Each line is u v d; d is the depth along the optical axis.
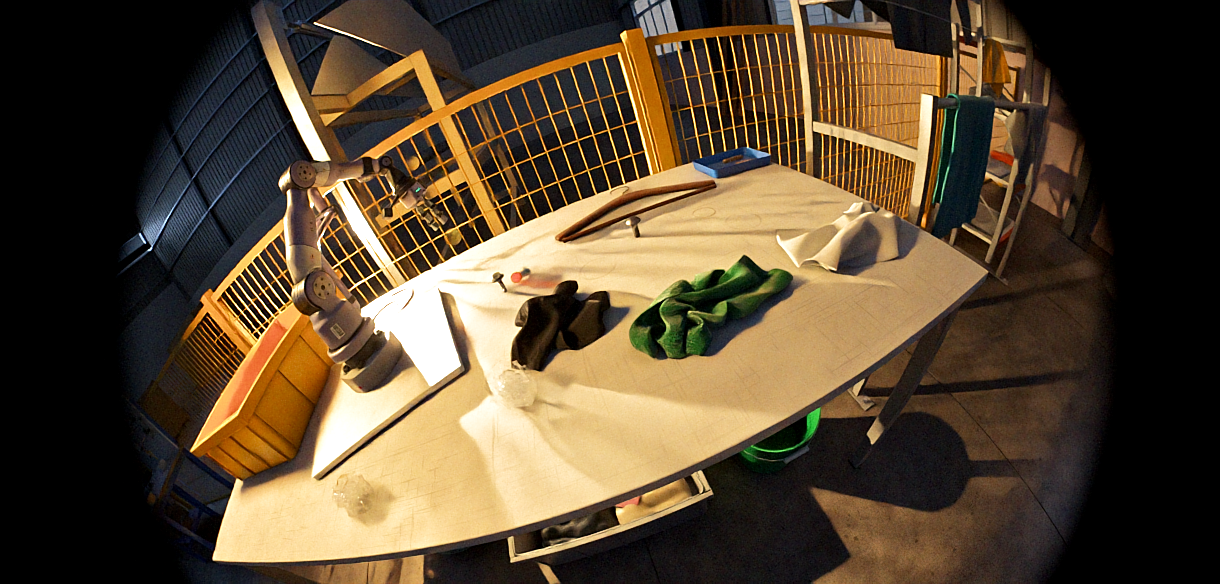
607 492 0.303
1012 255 1.105
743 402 0.334
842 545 0.691
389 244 1.373
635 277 0.561
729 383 0.357
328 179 0.461
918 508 0.654
